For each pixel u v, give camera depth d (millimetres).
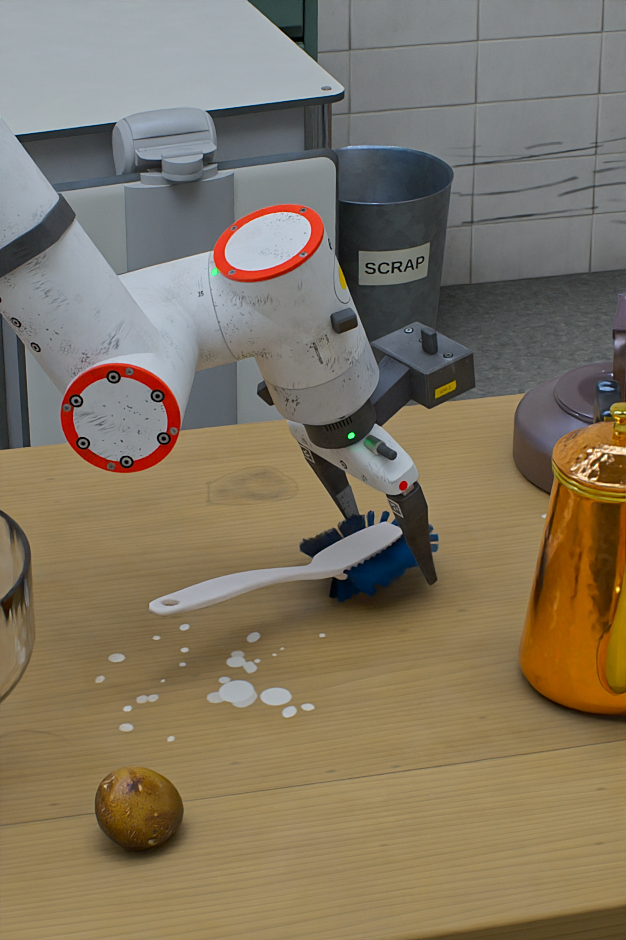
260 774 1678
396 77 4137
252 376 2663
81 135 2580
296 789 1663
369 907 1552
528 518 1988
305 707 1749
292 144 2669
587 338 4159
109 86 2666
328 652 1813
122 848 1605
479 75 4171
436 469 2061
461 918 1542
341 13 4062
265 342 1720
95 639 1828
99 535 1963
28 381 2573
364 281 3954
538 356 4097
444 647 1819
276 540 1957
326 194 2595
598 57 4206
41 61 2740
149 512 1996
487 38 4143
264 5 3458
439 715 1741
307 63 2731
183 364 1663
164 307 1698
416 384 1821
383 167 4109
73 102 2622
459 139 4217
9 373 2675
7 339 2656
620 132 4282
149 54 2759
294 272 1682
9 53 2765
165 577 1907
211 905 1553
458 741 1713
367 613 1861
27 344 1630
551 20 4154
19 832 1619
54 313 1603
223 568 1919
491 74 4175
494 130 4224
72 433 1636
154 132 2522
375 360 1786
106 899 1558
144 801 1588
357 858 1596
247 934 1528
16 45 2789
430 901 1557
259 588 1893
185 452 2087
